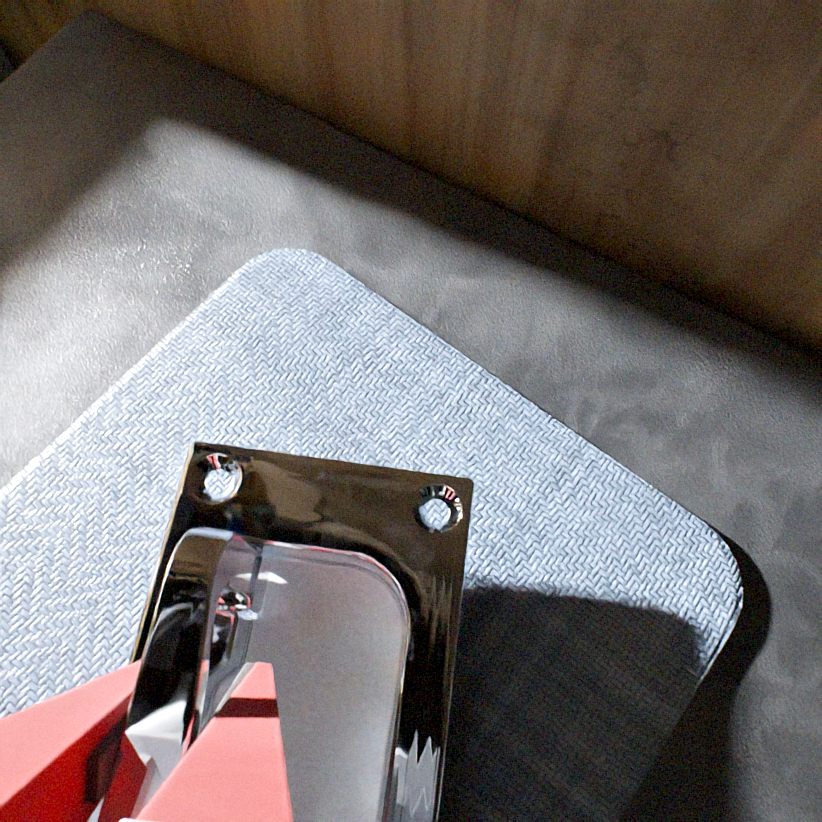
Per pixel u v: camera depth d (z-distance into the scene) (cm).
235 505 14.4
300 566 15.2
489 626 15.1
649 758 14.2
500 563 15.6
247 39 21.1
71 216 19.0
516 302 18.4
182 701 10.3
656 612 15.3
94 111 20.4
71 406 16.9
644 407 17.3
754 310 19.4
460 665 14.8
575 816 13.8
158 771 9.9
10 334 17.6
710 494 16.5
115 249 18.7
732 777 14.3
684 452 16.9
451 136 19.9
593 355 17.8
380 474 14.7
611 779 14.0
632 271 18.9
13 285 18.2
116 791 9.8
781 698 14.9
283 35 20.2
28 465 16.2
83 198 19.2
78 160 19.7
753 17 13.2
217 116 20.5
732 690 14.9
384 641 14.6
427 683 13.2
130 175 19.6
